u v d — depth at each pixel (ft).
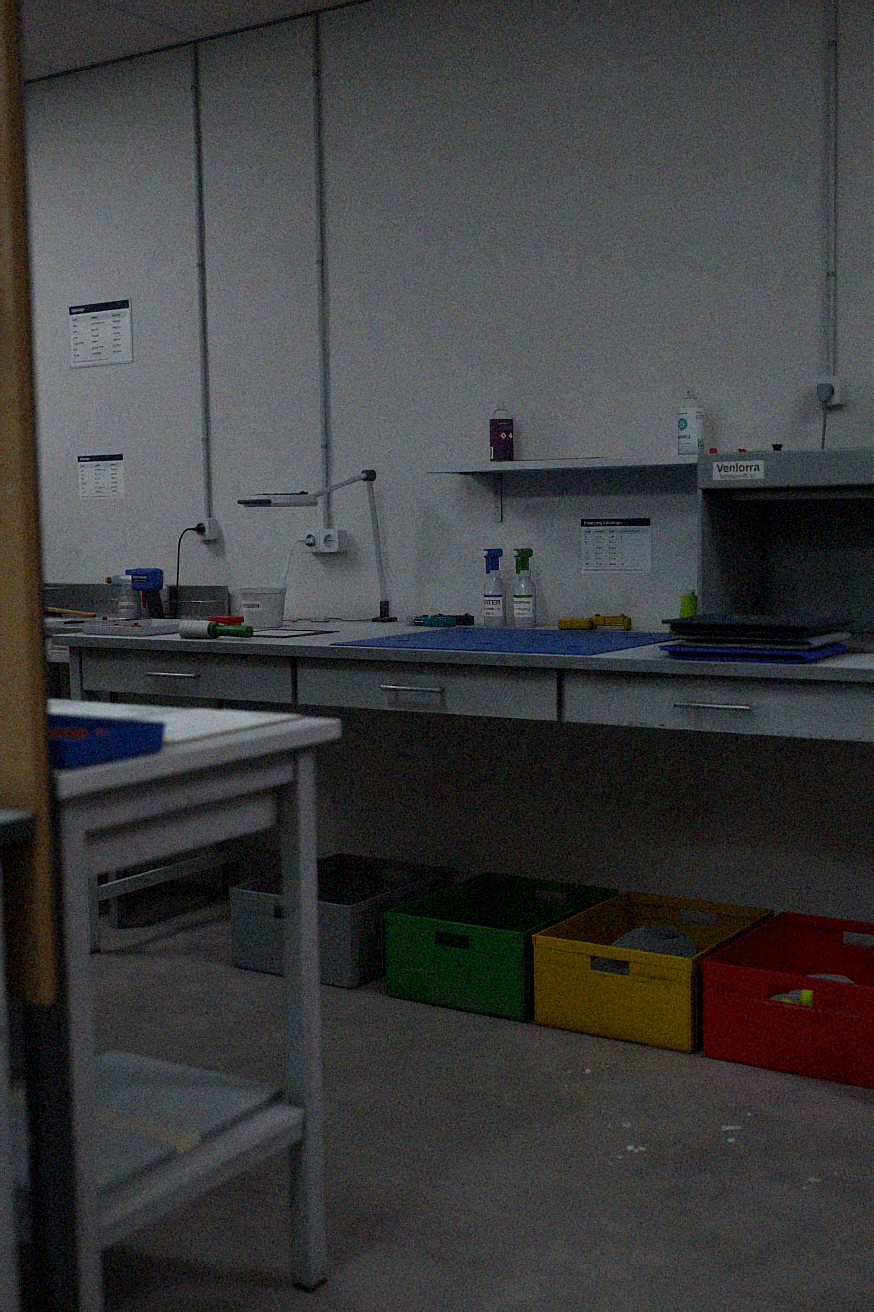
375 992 12.978
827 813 12.949
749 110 12.816
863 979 12.252
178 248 16.349
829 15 12.333
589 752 14.143
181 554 16.685
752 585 12.406
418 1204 8.972
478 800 14.851
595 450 13.855
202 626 13.211
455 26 14.283
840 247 12.495
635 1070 11.062
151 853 7.053
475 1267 8.210
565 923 12.398
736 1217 8.737
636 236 13.465
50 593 17.050
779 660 10.311
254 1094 7.932
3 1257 6.230
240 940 13.672
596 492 13.884
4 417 6.069
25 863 6.217
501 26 14.020
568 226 13.817
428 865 14.455
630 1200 8.976
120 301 16.852
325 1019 12.303
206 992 13.058
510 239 14.151
